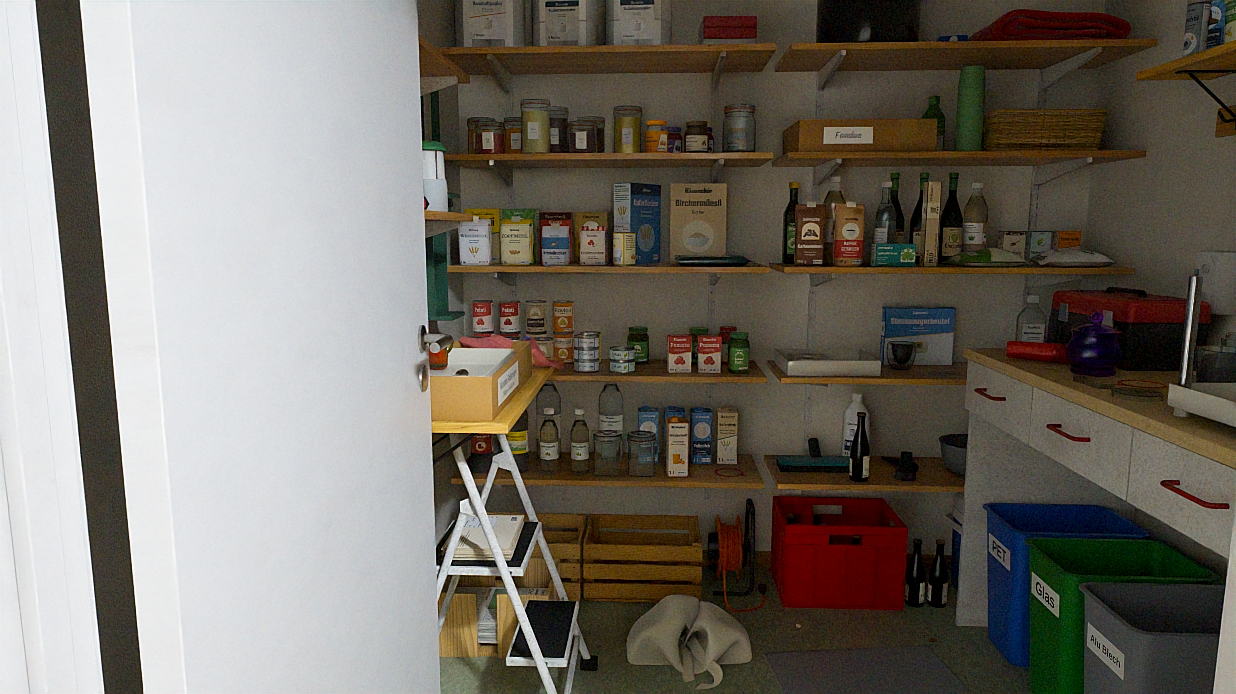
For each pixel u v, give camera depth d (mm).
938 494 2974
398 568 1401
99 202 663
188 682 730
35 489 604
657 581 2774
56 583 626
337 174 1101
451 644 2391
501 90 2845
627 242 2581
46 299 634
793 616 2651
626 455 2960
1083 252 2526
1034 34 2422
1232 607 629
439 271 2435
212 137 769
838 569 2690
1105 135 2691
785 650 2436
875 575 2686
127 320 677
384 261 1316
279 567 921
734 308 2913
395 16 1374
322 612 1051
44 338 632
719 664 2357
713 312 2920
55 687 626
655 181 2862
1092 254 2516
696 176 2852
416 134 1513
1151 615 1923
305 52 991
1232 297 2081
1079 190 2790
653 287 2918
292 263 954
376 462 1276
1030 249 2739
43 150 629
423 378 1545
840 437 2962
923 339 2803
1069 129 2476
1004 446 2495
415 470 1512
